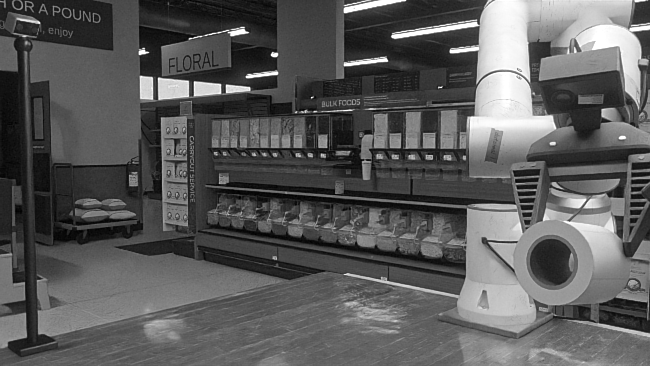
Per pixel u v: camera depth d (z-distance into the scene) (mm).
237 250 5519
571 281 410
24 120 927
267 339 1007
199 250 5922
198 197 5965
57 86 7235
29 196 937
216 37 10384
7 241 4811
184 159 5959
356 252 4720
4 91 11262
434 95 7786
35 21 927
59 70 7244
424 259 4433
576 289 406
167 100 12489
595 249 406
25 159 931
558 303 416
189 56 10972
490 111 738
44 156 6713
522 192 511
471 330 1057
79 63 7429
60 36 7211
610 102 506
